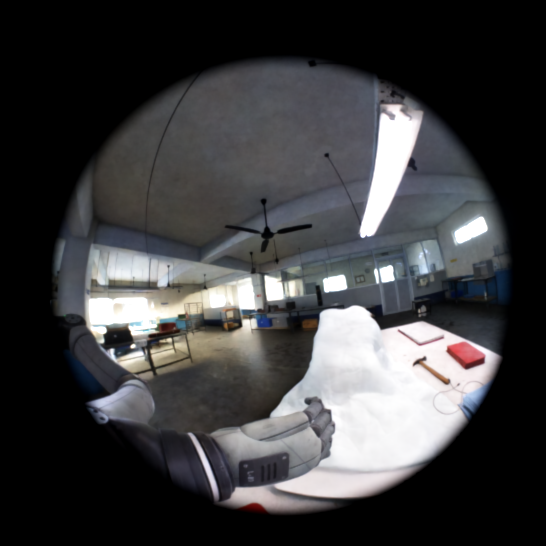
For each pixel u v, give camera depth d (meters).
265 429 0.065
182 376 1.672
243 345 3.578
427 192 1.062
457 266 2.085
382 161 0.334
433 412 0.133
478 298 1.112
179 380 1.524
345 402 0.363
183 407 0.931
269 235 1.907
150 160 0.634
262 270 6.104
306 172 1.495
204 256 3.171
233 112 0.526
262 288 6.113
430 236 2.990
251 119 0.646
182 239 2.607
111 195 0.636
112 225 1.071
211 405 1.085
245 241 2.653
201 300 8.375
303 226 1.808
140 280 4.505
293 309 4.828
